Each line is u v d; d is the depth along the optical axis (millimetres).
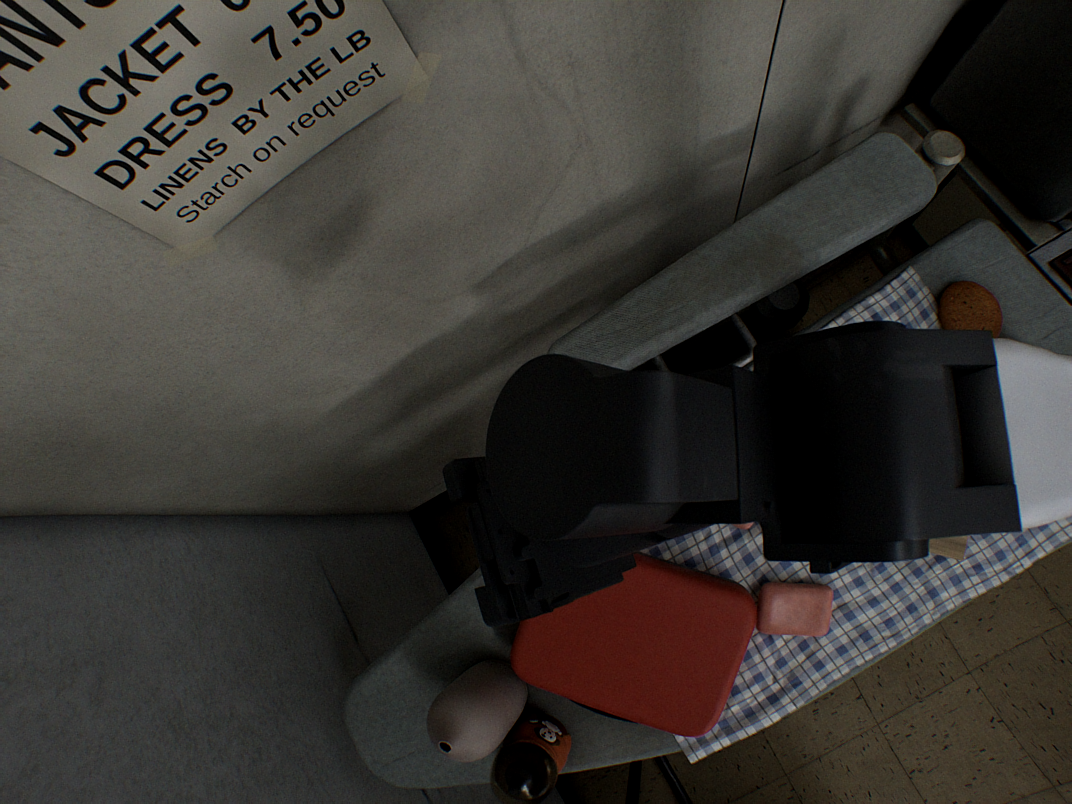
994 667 1183
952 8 522
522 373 173
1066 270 578
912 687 1225
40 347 332
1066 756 1118
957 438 140
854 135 722
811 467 163
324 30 254
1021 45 495
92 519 585
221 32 225
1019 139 544
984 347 141
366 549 1227
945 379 142
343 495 1086
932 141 527
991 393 143
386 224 444
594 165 512
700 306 535
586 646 554
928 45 571
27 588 473
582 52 365
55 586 499
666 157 557
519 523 165
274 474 799
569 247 642
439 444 1106
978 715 1172
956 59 644
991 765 1146
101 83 215
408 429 932
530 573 246
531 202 521
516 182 480
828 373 158
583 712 614
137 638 557
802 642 569
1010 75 517
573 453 151
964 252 599
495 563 253
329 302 499
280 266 418
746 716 566
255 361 516
